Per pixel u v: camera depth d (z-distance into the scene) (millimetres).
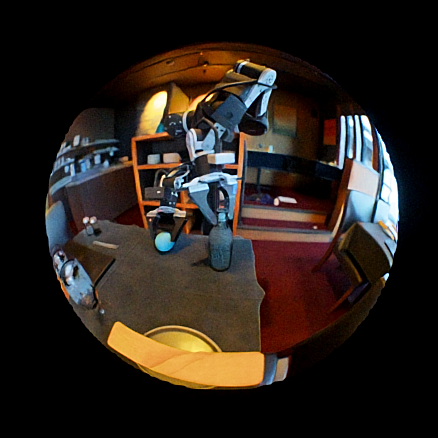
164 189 336
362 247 549
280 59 957
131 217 2098
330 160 2450
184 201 1343
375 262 389
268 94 247
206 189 280
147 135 1041
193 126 415
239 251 421
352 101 849
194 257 388
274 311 846
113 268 302
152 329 182
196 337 177
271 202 1917
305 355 155
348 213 772
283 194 2444
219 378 86
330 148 2368
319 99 2096
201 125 284
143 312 212
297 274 1176
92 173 1296
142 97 2316
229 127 249
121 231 473
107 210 1697
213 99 226
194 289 289
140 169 1283
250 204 1876
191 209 1610
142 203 1384
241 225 1685
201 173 274
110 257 322
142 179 1351
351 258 683
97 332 104
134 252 378
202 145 260
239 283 311
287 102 2488
